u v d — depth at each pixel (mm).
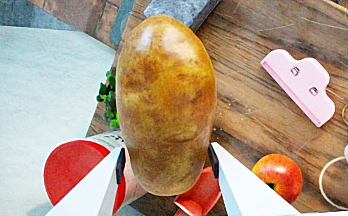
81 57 1239
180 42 195
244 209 151
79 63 1184
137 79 196
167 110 193
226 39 532
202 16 517
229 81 543
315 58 501
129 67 198
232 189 170
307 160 531
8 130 707
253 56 525
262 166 491
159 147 201
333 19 485
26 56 1049
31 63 1023
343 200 527
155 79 192
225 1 522
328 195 532
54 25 1538
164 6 516
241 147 557
